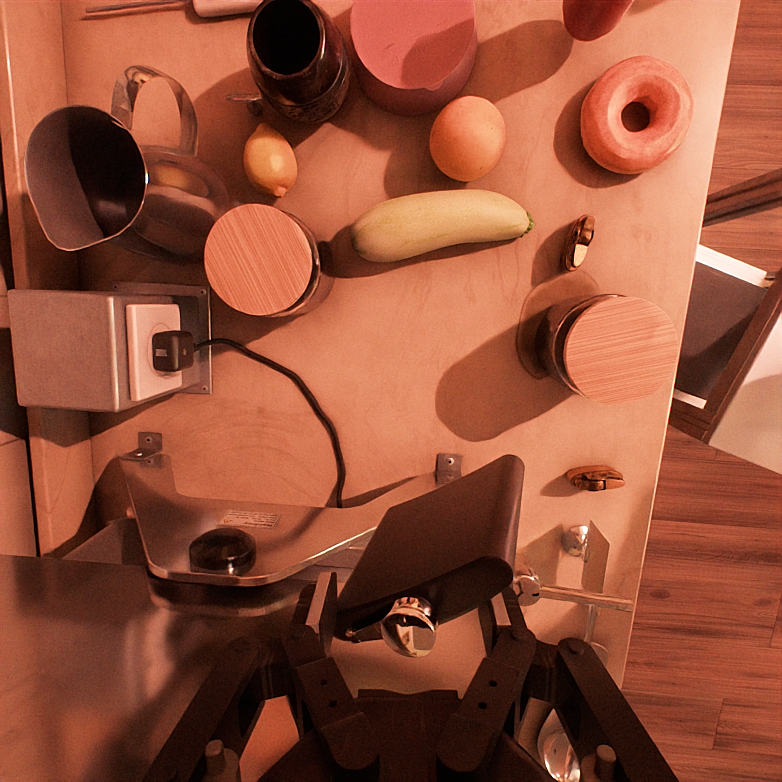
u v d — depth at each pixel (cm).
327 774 13.3
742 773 166.8
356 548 42.5
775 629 155.8
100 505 64.3
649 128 49.3
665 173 52.4
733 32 49.5
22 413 55.3
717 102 50.8
